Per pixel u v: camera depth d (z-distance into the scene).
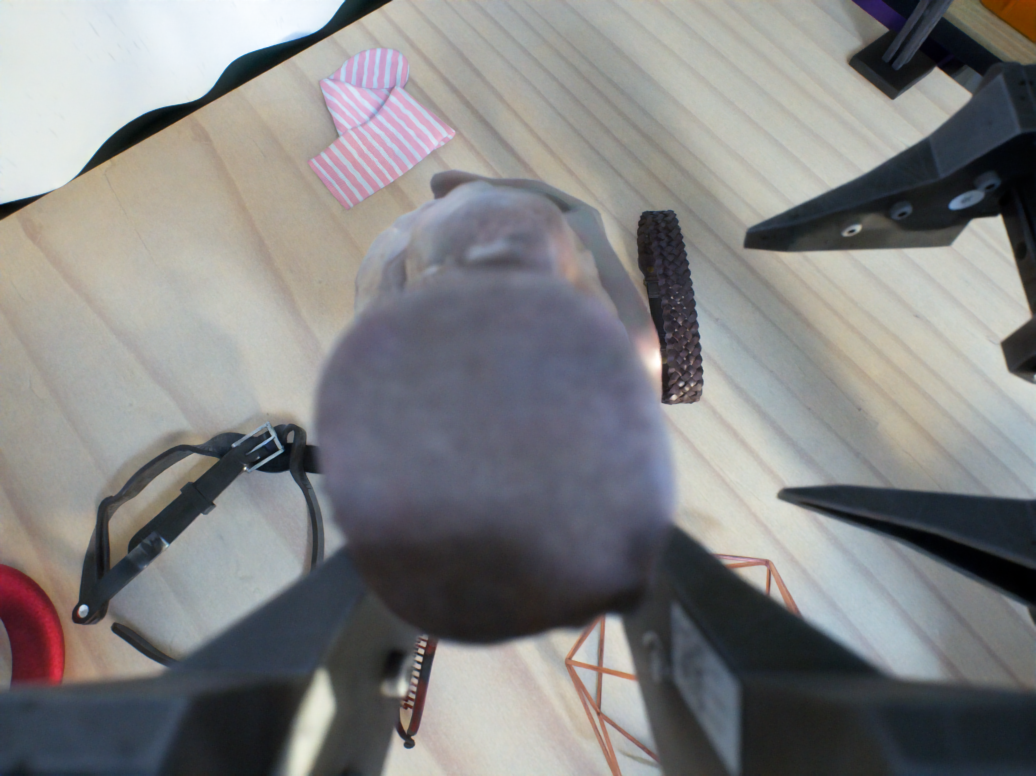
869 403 0.545
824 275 0.586
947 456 0.530
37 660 0.453
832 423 0.540
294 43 0.807
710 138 0.637
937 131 0.201
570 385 0.066
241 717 0.056
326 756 0.074
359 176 0.622
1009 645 0.482
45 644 0.459
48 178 0.608
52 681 0.457
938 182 0.199
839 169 0.624
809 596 0.494
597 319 0.065
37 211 0.613
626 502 0.066
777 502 0.518
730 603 0.081
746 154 0.631
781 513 0.515
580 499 0.066
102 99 0.612
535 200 0.134
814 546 0.506
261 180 0.623
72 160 0.615
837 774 0.051
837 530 0.511
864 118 0.645
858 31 0.682
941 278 0.584
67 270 0.591
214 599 0.495
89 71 0.585
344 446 0.067
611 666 0.478
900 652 0.481
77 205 0.615
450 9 0.696
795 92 0.656
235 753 0.055
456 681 0.476
